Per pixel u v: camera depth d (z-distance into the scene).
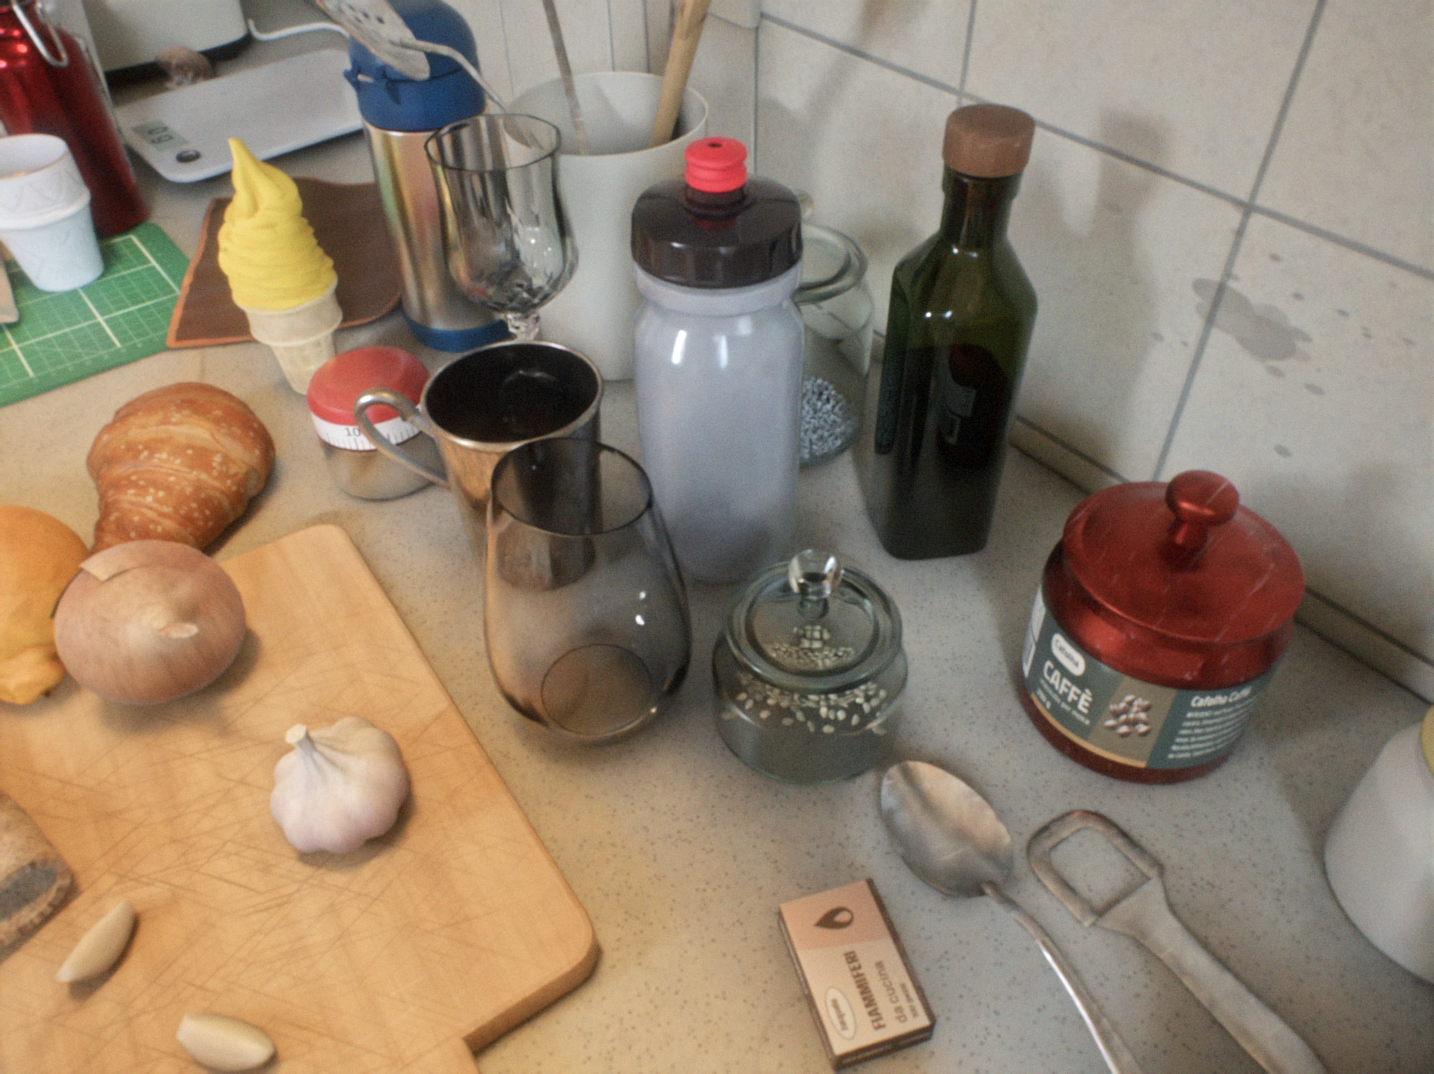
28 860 0.380
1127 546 0.402
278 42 1.073
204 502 0.535
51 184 0.683
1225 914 0.398
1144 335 0.501
